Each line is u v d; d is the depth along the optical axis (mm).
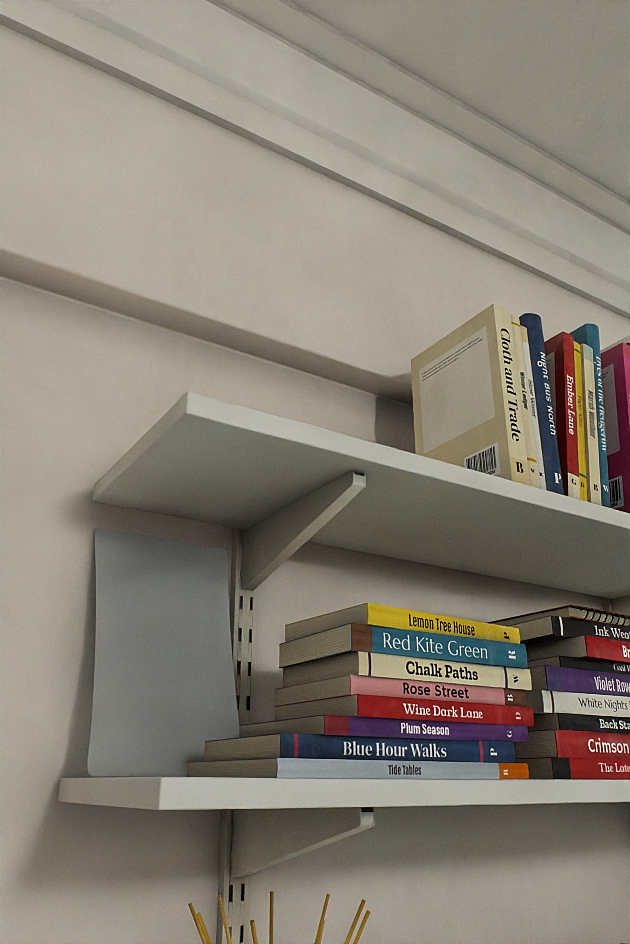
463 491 677
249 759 518
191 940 641
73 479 717
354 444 611
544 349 809
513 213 1146
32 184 744
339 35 919
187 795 450
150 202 815
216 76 906
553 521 754
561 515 737
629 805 974
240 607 767
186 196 845
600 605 1072
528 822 877
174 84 874
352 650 554
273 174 932
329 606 825
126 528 729
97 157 797
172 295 791
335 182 989
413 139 1040
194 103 881
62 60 813
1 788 602
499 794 575
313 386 915
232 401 844
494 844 841
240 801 466
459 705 588
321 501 662
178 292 796
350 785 510
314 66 947
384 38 933
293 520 698
